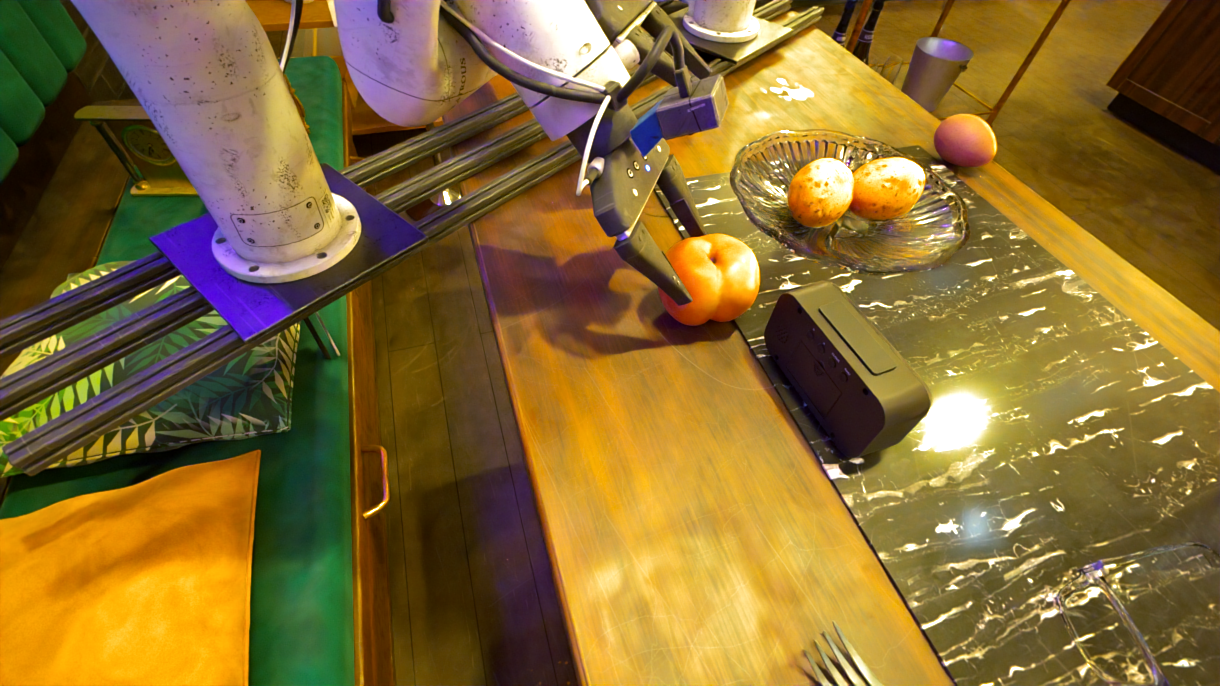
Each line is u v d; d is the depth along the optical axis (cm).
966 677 32.9
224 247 48.3
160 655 48.5
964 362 49.1
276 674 55.1
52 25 114.8
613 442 42.2
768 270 55.5
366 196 55.7
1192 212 201.5
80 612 49.1
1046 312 53.9
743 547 37.5
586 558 36.4
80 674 46.3
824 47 93.5
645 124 39.2
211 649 50.7
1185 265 180.9
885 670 33.2
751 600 35.4
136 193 101.1
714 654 33.2
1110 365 49.9
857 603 35.6
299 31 253.9
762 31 89.6
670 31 34.7
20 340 44.0
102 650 47.5
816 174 54.8
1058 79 270.8
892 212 57.2
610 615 34.3
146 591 51.0
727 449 42.4
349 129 139.7
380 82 36.0
